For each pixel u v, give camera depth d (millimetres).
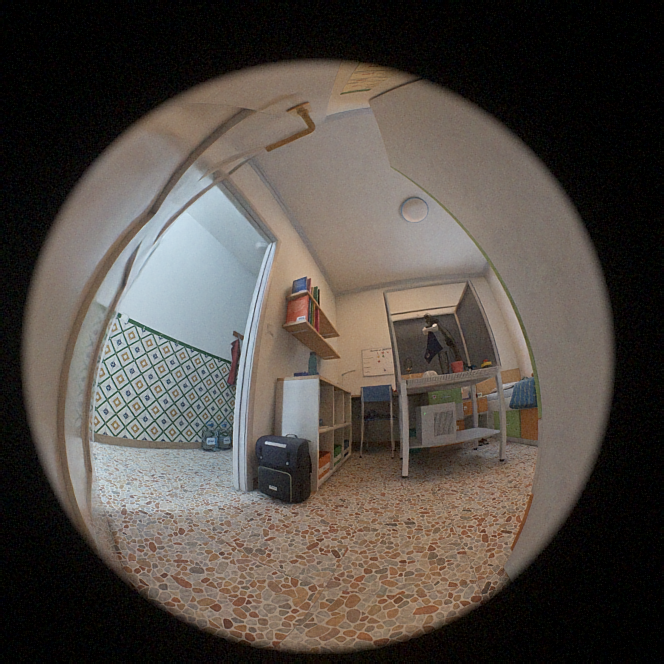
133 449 741
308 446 887
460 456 1057
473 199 217
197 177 180
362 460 1523
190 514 390
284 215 1580
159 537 177
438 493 602
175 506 396
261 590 135
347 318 2967
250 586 140
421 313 2445
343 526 487
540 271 112
